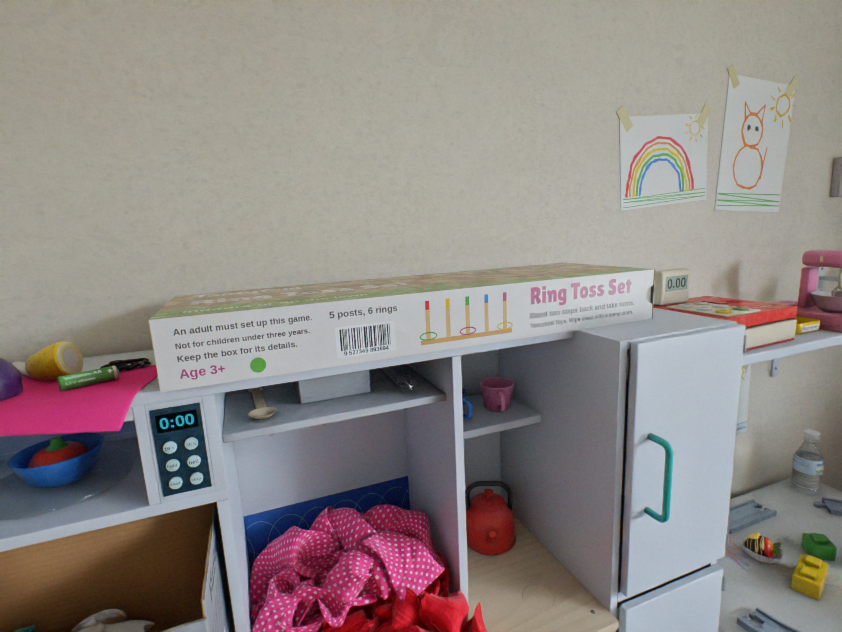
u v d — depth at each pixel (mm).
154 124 586
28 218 555
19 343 571
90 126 562
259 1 606
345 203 689
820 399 1229
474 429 660
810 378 1196
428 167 728
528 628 586
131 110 575
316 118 655
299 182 661
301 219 670
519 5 740
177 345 430
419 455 705
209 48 594
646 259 925
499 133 763
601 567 610
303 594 581
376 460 748
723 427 608
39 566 479
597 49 805
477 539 720
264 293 573
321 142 663
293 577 617
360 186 693
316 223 679
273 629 545
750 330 764
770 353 775
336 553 641
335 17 643
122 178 583
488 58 735
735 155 967
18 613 479
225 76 606
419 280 634
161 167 596
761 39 943
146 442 441
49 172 555
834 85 1047
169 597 530
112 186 580
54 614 491
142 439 439
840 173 1079
